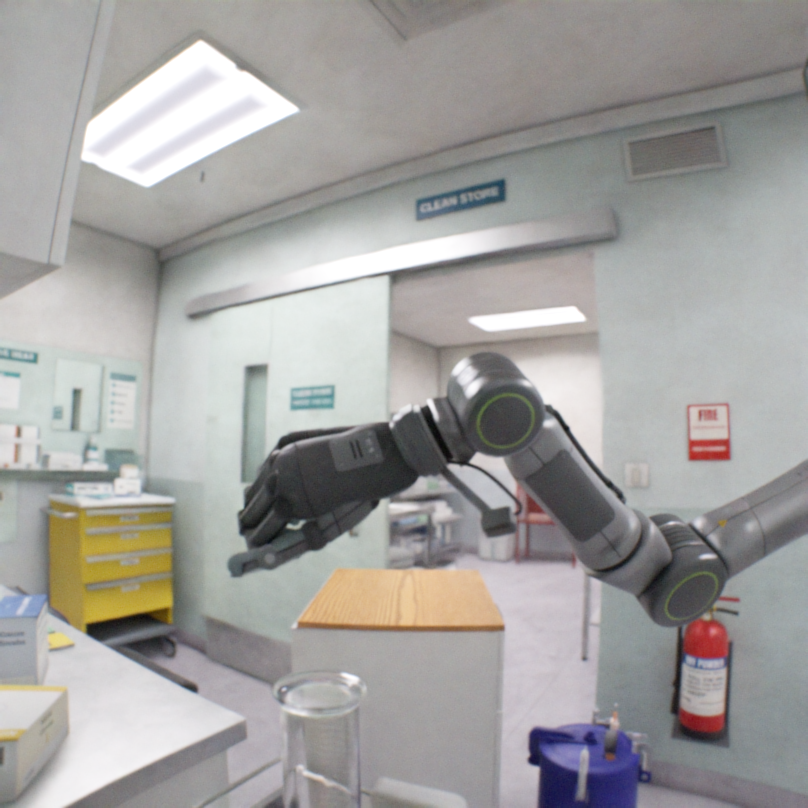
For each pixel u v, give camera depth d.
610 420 1.973
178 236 3.423
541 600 4.423
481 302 5.076
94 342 3.192
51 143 0.493
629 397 1.944
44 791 0.473
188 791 0.584
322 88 1.966
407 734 1.442
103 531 2.615
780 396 1.657
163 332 3.548
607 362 2.001
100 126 2.085
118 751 0.555
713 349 1.795
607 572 0.522
